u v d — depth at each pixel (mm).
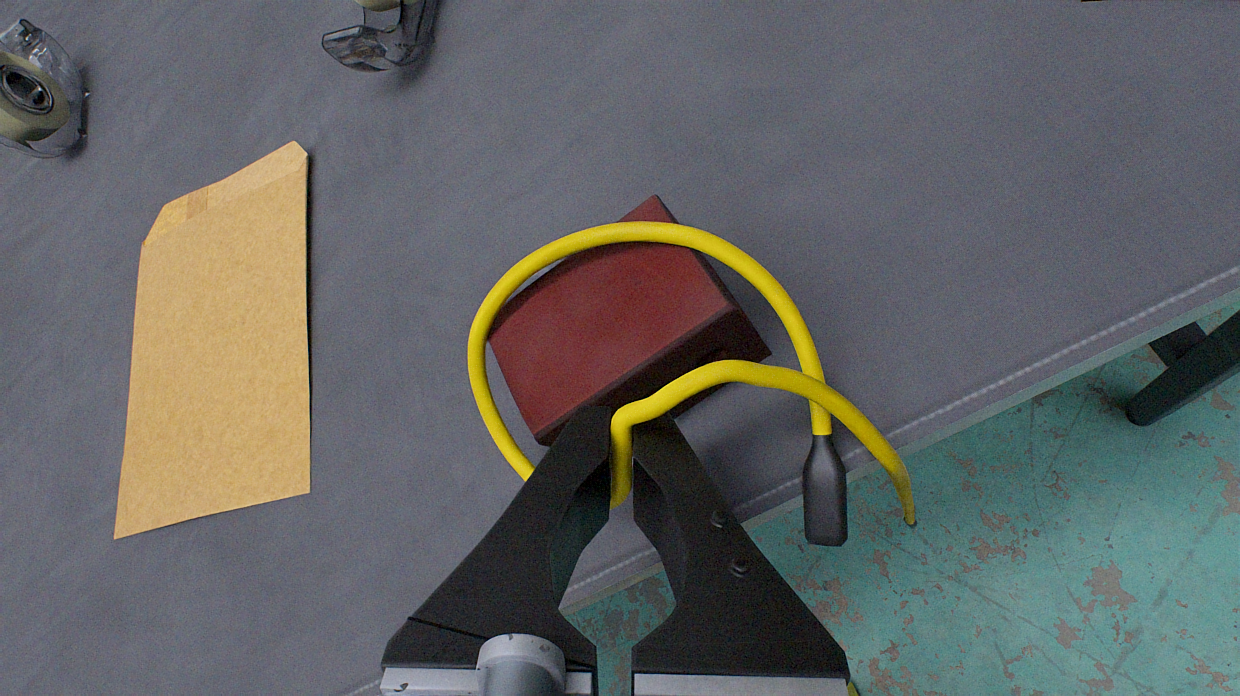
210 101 435
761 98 270
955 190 231
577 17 322
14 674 372
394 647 134
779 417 236
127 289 420
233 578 323
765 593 143
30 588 386
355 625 287
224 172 409
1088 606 770
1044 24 232
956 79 240
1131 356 812
